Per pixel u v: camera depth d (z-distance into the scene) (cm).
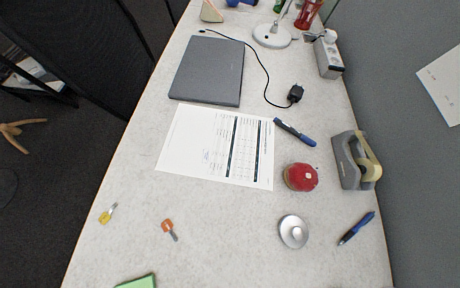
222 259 24.2
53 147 104.8
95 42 40.1
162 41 161.8
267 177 30.4
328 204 28.7
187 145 32.6
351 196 29.5
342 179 30.1
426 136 22.4
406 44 26.6
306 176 26.0
